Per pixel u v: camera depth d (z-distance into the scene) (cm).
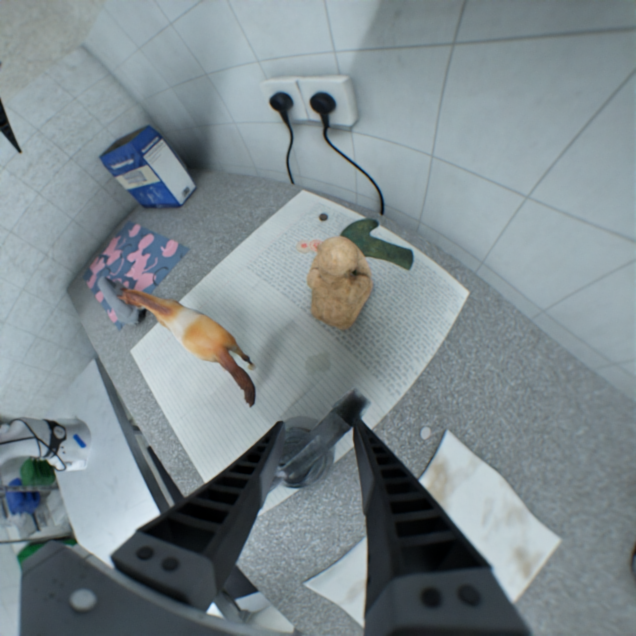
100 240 76.0
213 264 45.8
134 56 26.2
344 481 23.4
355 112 16.7
